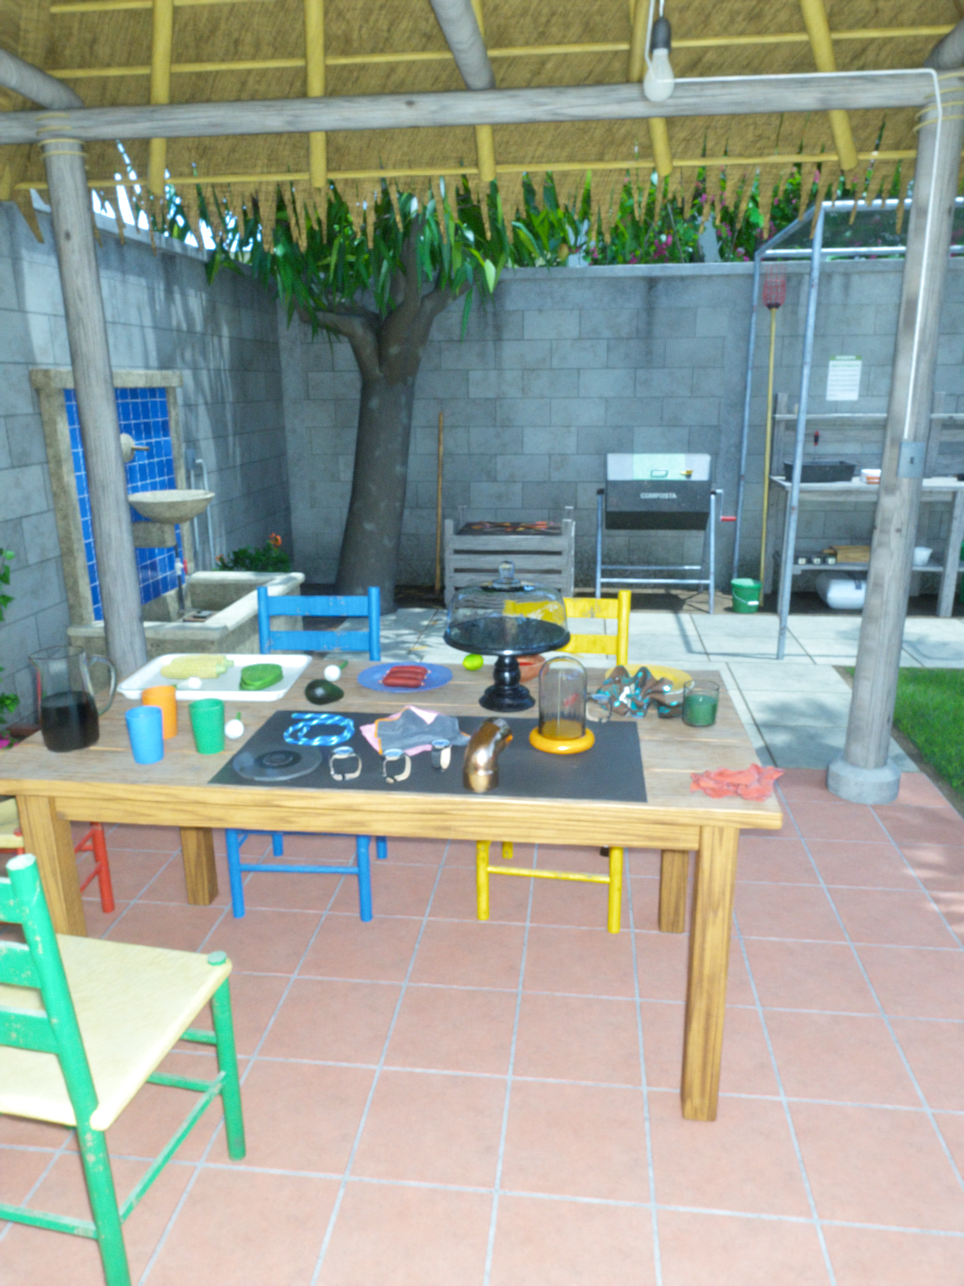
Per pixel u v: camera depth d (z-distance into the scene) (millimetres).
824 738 3928
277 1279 1574
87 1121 1344
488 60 2755
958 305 6028
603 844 1770
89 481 3387
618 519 6087
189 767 1847
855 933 2542
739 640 5422
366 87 3014
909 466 2991
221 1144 1855
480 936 2544
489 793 1712
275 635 2824
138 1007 1572
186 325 5096
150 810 1867
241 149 3259
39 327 3739
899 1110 1925
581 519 6718
